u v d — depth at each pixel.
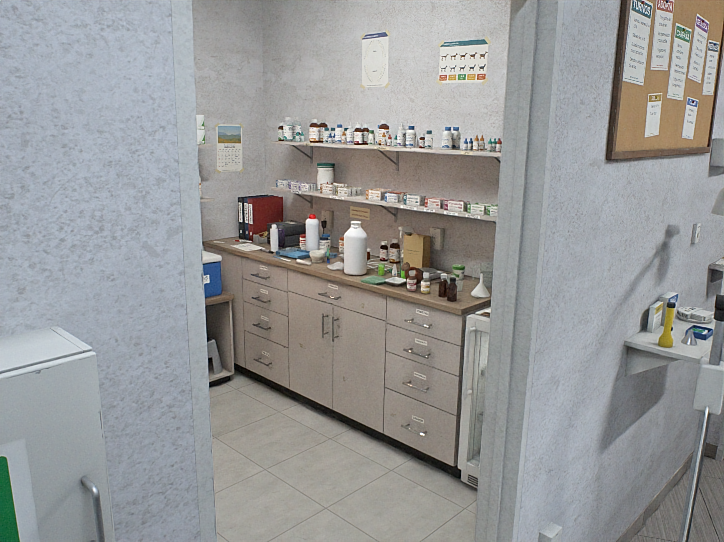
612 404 2.132
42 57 0.652
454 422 2.916
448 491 2.938
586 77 1.558
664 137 2.010
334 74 3.836
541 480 1.807
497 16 2.999
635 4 1.670
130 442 0.812
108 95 0.711
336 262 3.549
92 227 0.725
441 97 3.307
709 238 2.656
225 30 4.045
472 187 3.264
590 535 2.222
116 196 0.739
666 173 2.112
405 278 3.073
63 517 0.644
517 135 1.509
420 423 3.071
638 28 1.711
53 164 0.681
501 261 1.614
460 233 3.367
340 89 3.821
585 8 1.492
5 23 0.621
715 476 3.073
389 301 3.084
